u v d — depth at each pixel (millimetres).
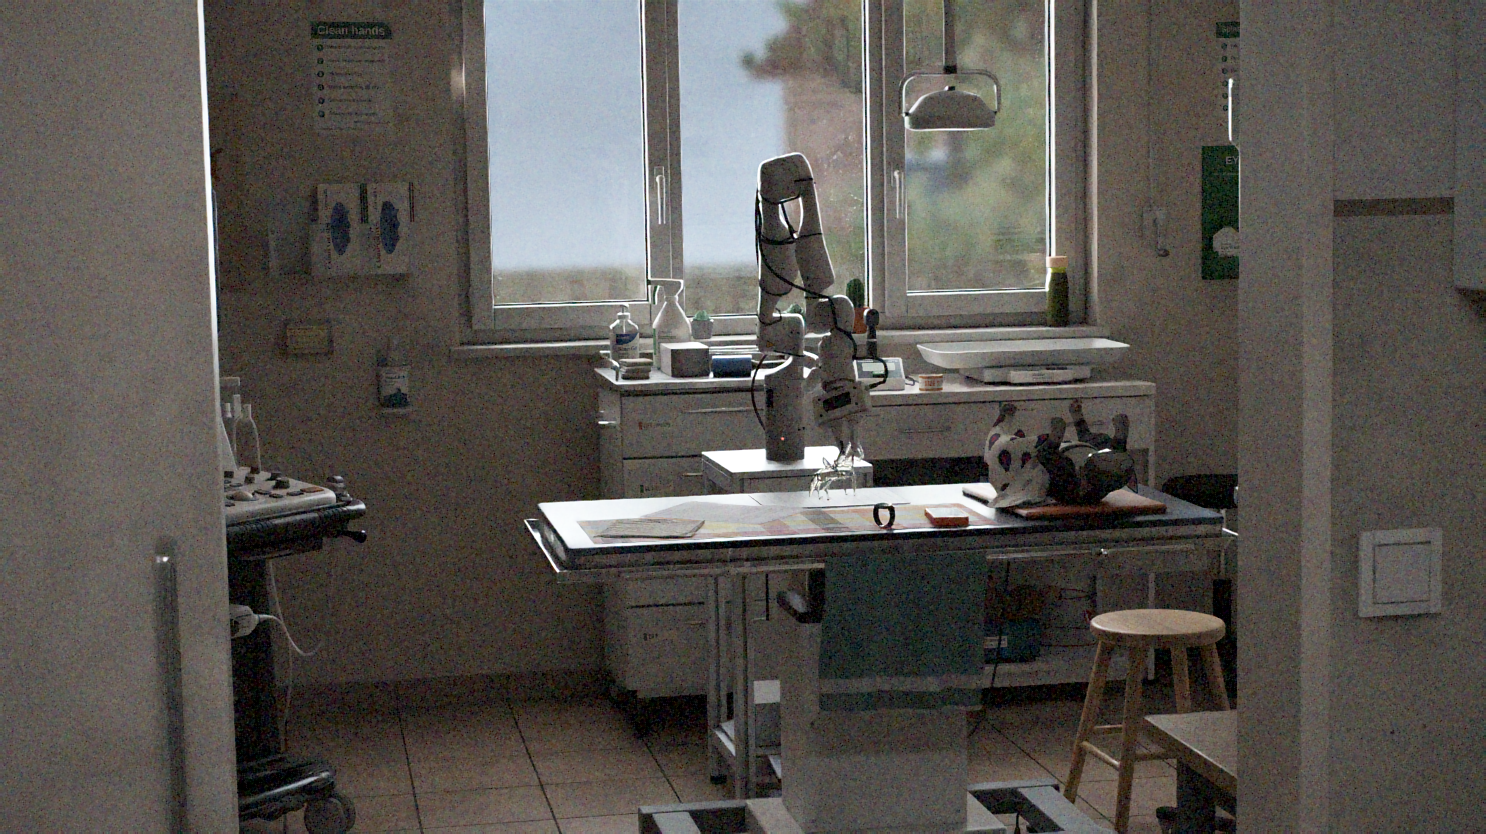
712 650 5623
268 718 5281
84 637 2013
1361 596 2274
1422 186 2249
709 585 5604
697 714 6367
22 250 1969
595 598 6583
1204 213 6780
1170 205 6767
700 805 5077
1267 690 2357
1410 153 2243
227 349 6326
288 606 6430
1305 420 2249
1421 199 2250
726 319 6663
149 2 1967
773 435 5418
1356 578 2279
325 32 6283
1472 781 2325
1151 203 6739
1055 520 4680
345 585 6452
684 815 5010
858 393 5040
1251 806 2409
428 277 6404
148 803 2038
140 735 2030
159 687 2029
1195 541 4660
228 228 6291
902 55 6652
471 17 6422
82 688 2017
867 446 6191
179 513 2016
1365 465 2268
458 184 6486
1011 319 6816
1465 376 2277
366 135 6333
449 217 6397
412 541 6472
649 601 6069
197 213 1992
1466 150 2224
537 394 6492
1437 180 2251
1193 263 6798
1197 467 6867
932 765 4833
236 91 6259
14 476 1988
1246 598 2400
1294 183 2245
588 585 6575
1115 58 6690
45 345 1981
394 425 6430
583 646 6591
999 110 4978
